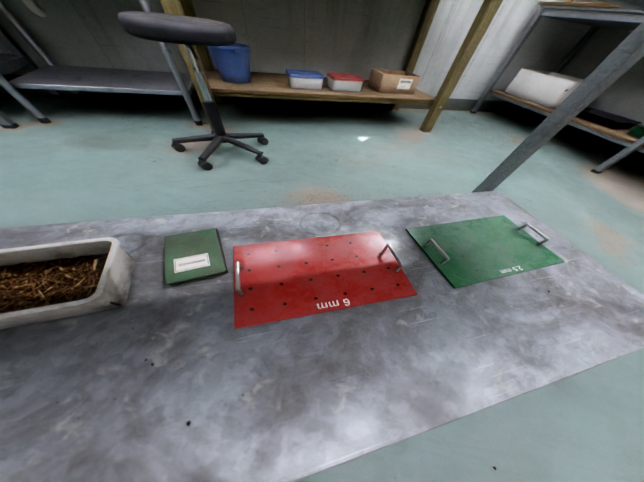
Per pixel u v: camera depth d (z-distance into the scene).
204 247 0.454
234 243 0.483
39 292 0.328
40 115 1.133
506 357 0.374
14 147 0.984
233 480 0.248
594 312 0.457
